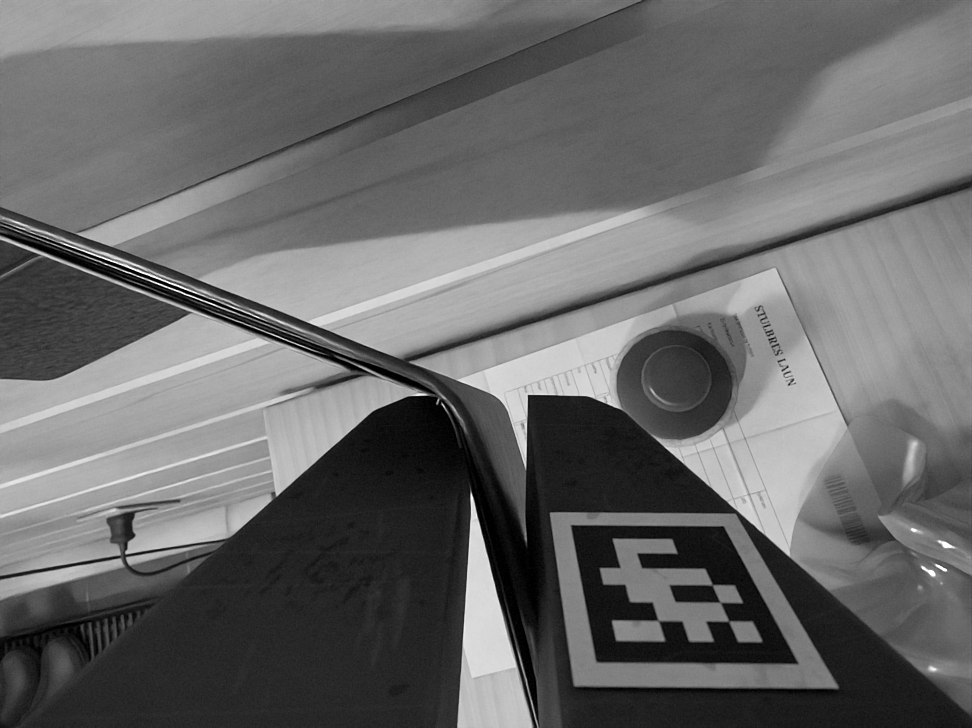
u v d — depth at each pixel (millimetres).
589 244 275
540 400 94
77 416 339
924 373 297
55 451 406
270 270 219
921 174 294
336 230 202
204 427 449
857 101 205
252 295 237
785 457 306
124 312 168
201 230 181
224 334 271
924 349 299
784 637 52
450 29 128
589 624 53
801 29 158
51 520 757
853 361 306
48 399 298
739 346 320
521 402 346
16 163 135
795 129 214
